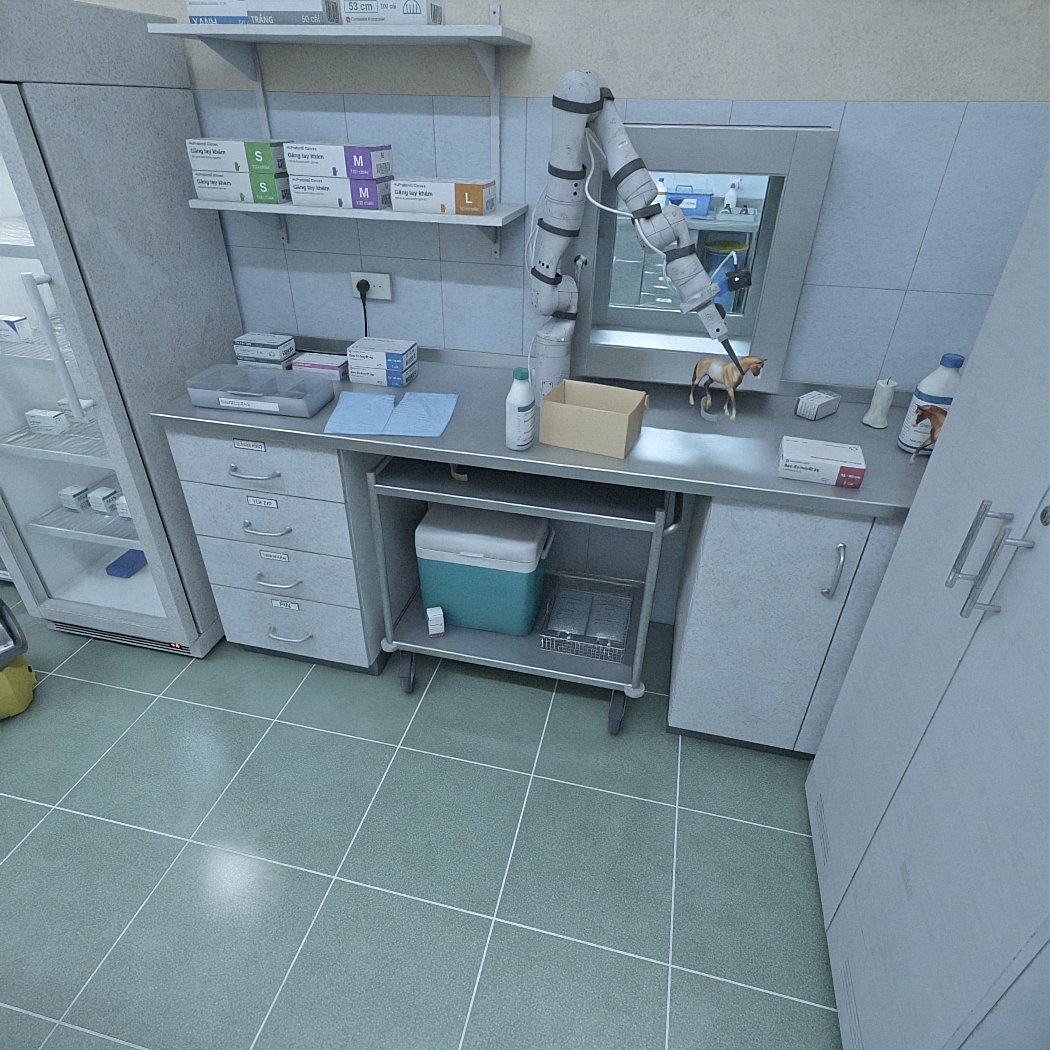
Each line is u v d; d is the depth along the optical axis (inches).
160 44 67.13
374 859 65.50
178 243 72.82
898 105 60.04
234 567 78.46
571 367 73.44
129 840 66.90
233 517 74.33
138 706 81.43
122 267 66.12
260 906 61.62
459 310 79.14
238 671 86.58
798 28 58.96
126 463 70.22
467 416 68.66
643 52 62.35
